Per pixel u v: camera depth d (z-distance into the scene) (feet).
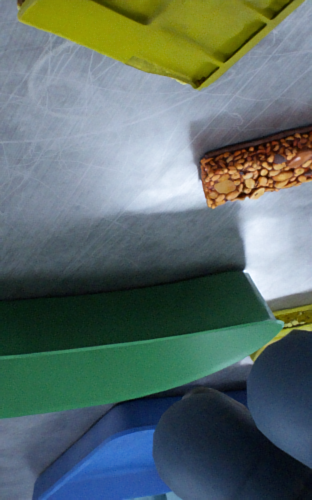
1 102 0.955
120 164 1.139
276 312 1.849
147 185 1.209
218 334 1.687
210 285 1.537
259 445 0.300
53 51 0.898
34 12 0.768
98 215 1.255
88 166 1.124
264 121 1.130
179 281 1.554
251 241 1.479
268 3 0.851
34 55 0.897
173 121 1.076
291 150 1.148
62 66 0.924
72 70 0.935
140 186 1.207
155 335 1.451
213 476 0.295
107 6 0.798
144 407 2.189
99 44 0.829
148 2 0.807
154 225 1.330
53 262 1.361
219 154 1.158
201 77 0.937
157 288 1.527
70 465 2.436
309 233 1.510
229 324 1.482
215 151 1.161
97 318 1.452
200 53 0.882
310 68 1.044
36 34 0.868
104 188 1.187
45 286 1.438
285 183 1.205
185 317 1.488
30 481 2.832
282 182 1.202
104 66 0.942
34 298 1.472
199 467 0.296
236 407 0.314
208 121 1.096
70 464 2.439
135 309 1.486
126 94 1.000
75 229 1.277
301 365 0.262
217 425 0.300
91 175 1.147
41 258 1.337
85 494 2.906
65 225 1.258
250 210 1.366
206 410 0.305
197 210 1.319
